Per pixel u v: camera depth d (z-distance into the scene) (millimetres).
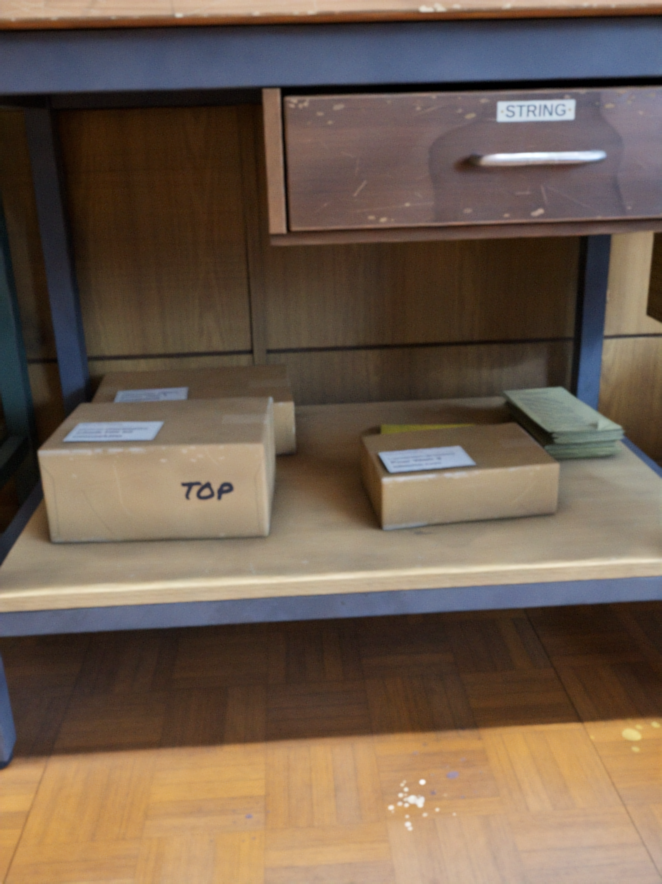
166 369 1527
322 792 952
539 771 973
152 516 1028
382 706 1089
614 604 1302
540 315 1536
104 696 1124
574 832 889
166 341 1512
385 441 1148
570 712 1068
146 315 1494
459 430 1174
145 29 756
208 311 1499
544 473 1056
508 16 762
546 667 1157
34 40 754
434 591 959
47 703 1113
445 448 1109
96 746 1033
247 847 882
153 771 990
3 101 1108
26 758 1017
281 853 874
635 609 1287
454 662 1173
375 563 975
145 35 758
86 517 1029
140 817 925
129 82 769
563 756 995
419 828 900
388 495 1034
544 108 797
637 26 779
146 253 1460
